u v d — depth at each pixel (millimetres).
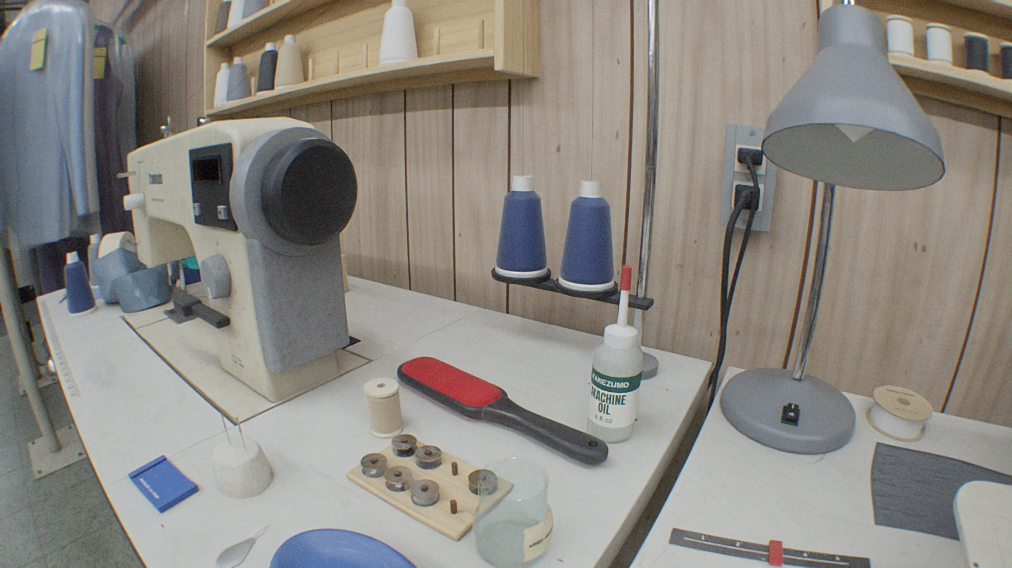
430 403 464
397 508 321
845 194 440
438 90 709
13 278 1587
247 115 1018
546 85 610
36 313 2675
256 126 389
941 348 404
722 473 351
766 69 452
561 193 643
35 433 1356
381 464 348
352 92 797
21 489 1040
